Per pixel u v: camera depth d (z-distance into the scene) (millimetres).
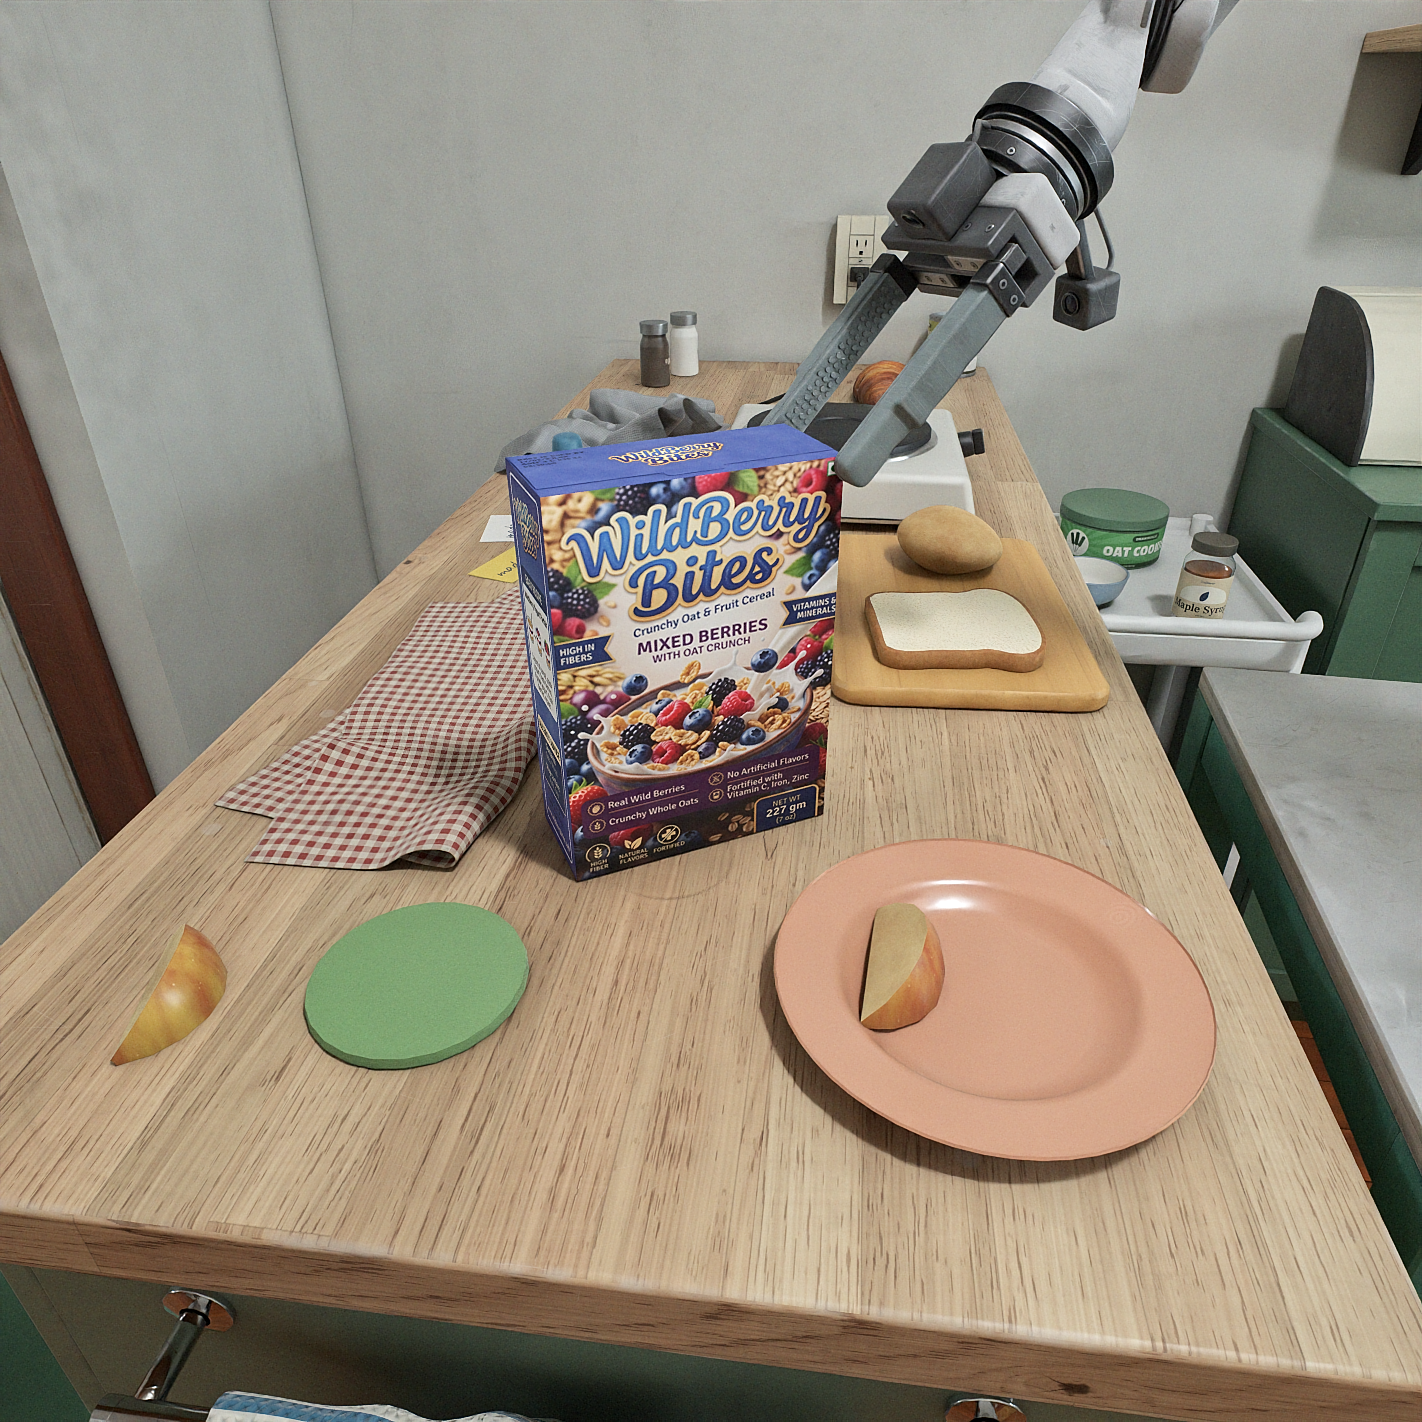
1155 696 1720
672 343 1470
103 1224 353
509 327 1604
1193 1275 332
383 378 1672
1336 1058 438
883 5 1332
